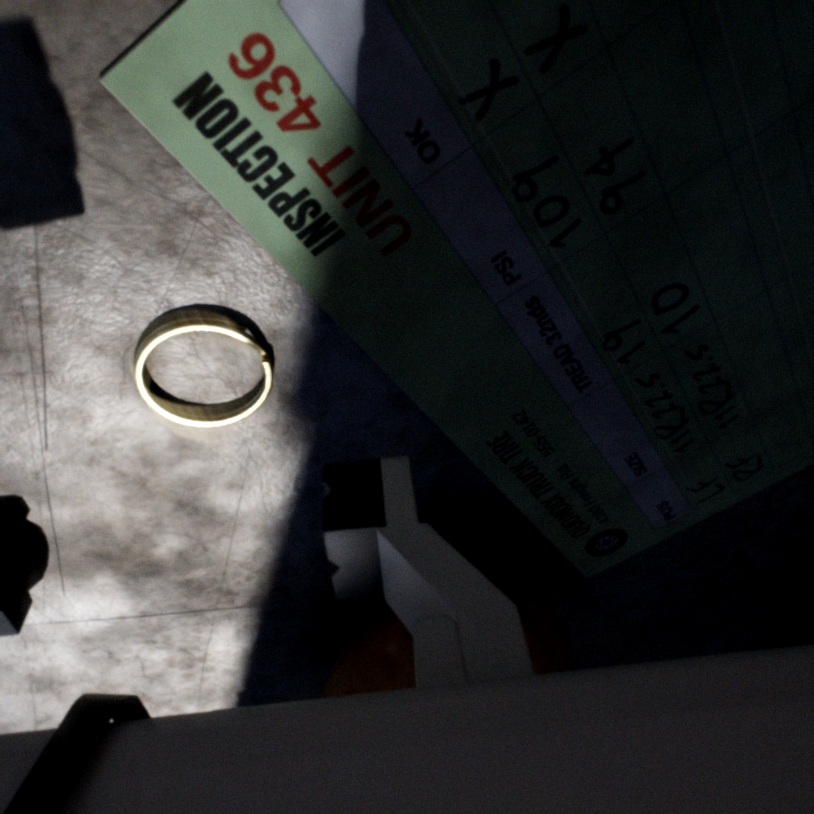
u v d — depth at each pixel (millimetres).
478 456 187
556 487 203
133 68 108
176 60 108
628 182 138
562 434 187
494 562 227
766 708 65
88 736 66
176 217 126
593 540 227
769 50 125
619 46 120
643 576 253
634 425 191
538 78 121
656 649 299
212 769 63
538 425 183
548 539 222
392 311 149
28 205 120
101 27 104
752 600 285
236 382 155
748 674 68
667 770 61
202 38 107
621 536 229
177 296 137
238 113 115
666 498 219
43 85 108
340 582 106
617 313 161
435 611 91
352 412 168
